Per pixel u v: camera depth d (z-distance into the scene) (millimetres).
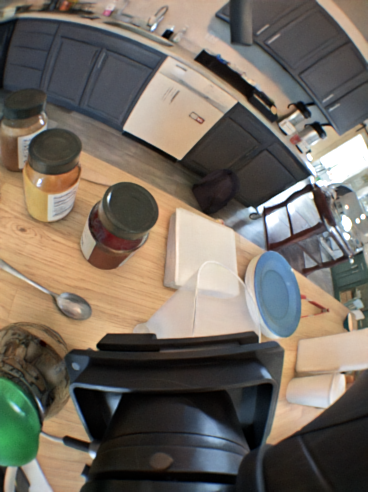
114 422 52
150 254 304
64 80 1021
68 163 159
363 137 2633
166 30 953
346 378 531
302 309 522
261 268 389
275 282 425
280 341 415
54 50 745
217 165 1762
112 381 66
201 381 66
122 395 74
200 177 2008
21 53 639
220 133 1458
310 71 941
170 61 933
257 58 1161
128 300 261
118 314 246
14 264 188
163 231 333
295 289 451
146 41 791
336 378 299
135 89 1158
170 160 1824
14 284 181
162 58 937
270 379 62
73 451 137
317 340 410
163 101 1236
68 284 222
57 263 222
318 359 381
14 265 188
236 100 1154
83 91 1144
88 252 219
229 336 100
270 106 1293
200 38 1069
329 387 288
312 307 570
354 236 1465
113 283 257
